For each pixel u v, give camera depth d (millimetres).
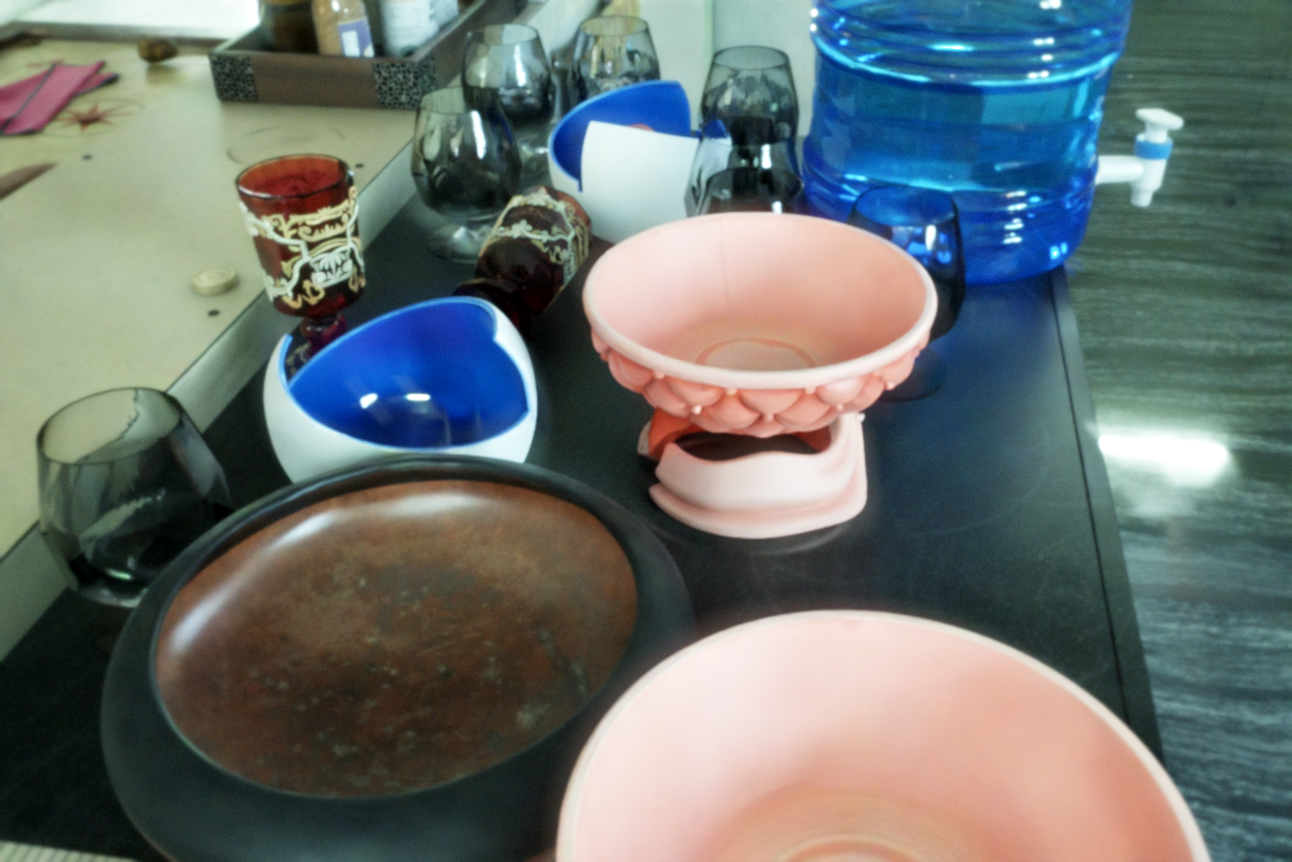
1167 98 3661
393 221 1071
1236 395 2285
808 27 3130
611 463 759
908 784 440
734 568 673
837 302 732
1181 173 3178
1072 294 2633
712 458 761
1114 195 3069
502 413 743
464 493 610
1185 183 3123
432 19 1202
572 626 567
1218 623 1777
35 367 775
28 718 591
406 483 606
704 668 432
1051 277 956
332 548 596
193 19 4618
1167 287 2651
